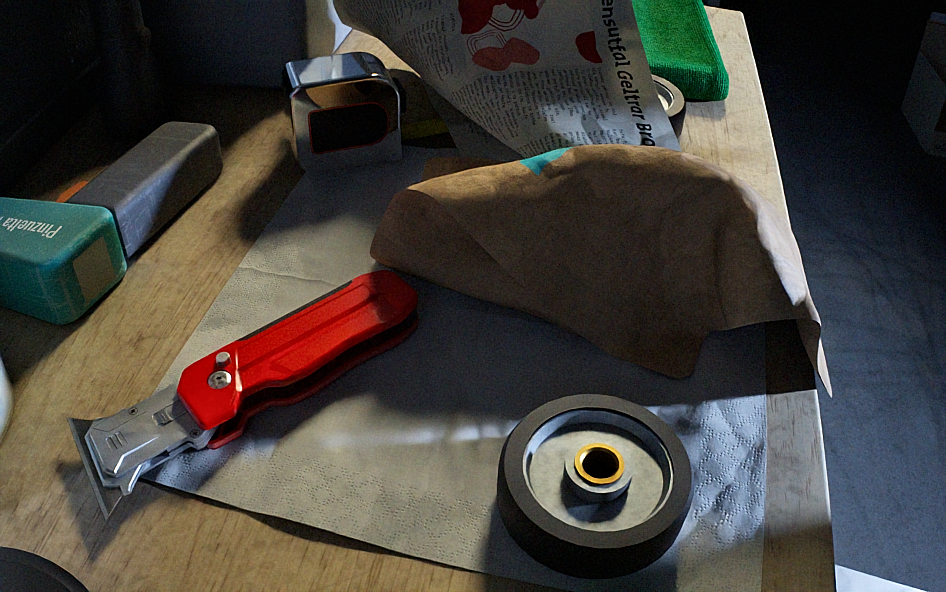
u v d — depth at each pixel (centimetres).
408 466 32.8
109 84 49.0
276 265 42.1
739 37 65.3
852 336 165.1
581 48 43.8
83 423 32.6
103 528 30.2
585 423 32.1
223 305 39.8
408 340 38.2
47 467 32.2
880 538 127.9
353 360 36.4
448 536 30.5
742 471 32.7
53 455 32.7
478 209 35.7
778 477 32.5
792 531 30.5
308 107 44.8
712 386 36.2
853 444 143.6
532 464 30.6
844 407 150.4
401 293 37.5
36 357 37.0
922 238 191.8
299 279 41.3
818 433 34.2
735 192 33.2
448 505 31.5
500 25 44.1
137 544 29.8
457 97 44.8
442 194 35.9
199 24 53.0
